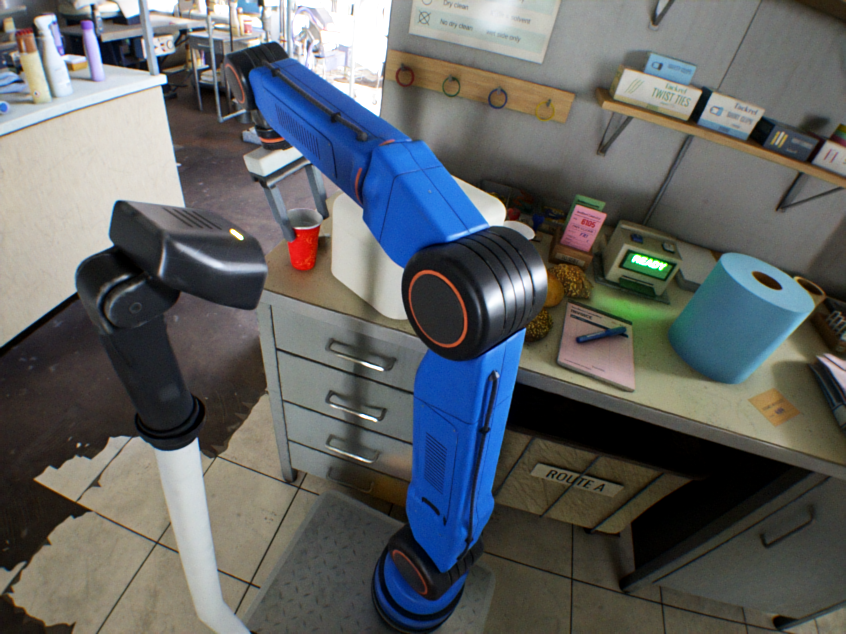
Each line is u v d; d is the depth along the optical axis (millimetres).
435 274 380
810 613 1122
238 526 1262
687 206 1173
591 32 976
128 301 245
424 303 404
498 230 419
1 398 1404
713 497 1021
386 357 858
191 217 286
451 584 708
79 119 1472
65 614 980
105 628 983
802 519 846
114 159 1693
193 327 1853
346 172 467
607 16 946
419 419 535
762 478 879
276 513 1315
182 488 387
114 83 1607
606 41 980
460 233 399
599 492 1121
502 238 409
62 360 1587
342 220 745
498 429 519
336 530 1058
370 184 426
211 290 270
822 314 1037
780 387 819
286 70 525
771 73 915
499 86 1030
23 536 1098
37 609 968
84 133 1513
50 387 1486
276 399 1078
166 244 240
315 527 1054
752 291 692
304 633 873
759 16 853
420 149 437
